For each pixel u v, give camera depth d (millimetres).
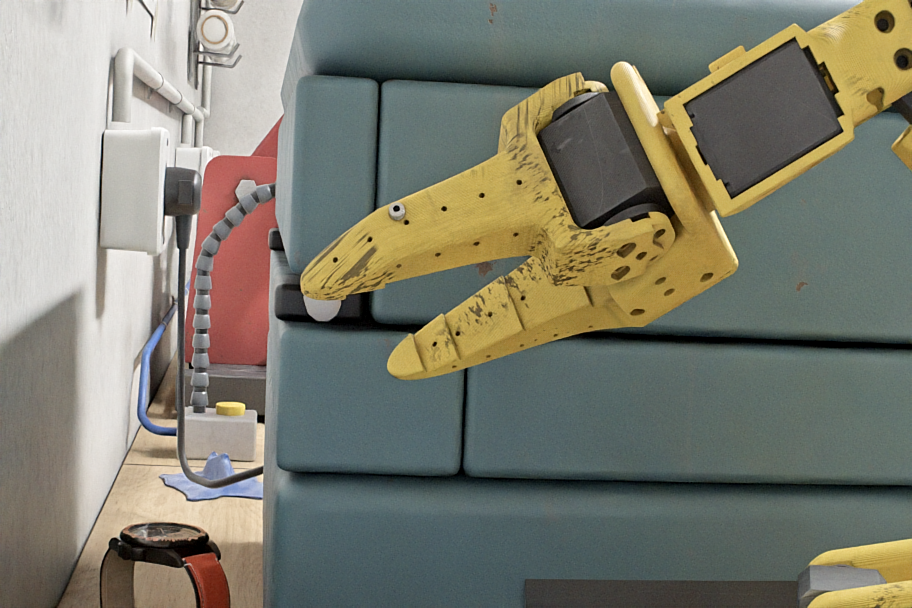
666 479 542
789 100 386
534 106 412
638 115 404
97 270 1117
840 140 384
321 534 527
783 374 543
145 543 753
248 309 1696
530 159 404
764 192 389
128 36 1284
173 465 1368
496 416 532
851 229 547
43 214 824
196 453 1397
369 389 526
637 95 406
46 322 852
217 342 1694
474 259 405
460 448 532
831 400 546
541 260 408
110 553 784
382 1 523
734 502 546
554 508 537
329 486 529
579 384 534
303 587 528
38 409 830
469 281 531
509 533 535
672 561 543
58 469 924
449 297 531
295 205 523
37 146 791
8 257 712
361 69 528
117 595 797
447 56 528
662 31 534
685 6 537
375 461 528
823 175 544
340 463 526
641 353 537
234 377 1611
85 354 1056
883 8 388
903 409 550
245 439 1401
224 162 1682
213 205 1684
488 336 449
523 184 401
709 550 544
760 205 542
